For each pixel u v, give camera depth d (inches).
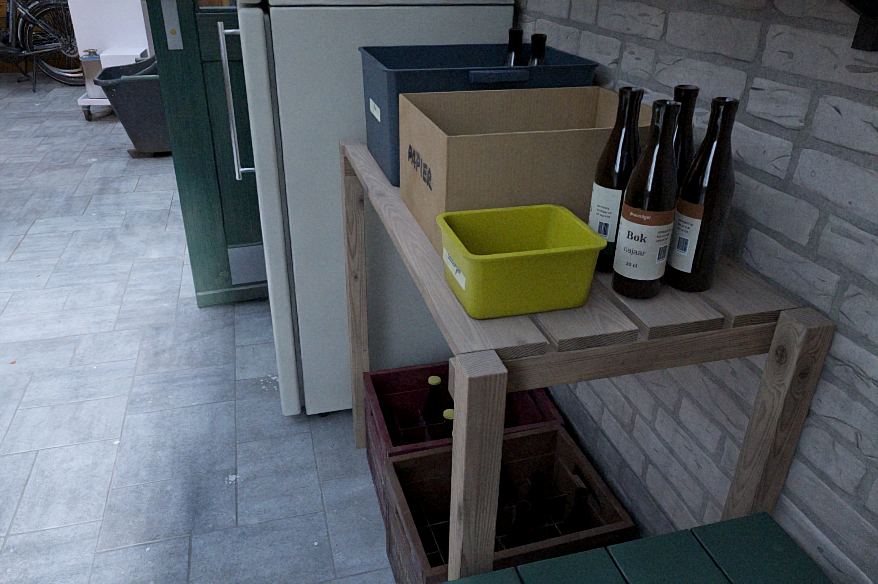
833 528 32.32
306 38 56.07
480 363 27.18
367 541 59.88
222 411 75.98
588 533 47.75
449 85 43.70
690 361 31.60
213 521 61.63
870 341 29.32
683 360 31.45
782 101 32.55
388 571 57.09
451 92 42.36
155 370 82.90
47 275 105.51
